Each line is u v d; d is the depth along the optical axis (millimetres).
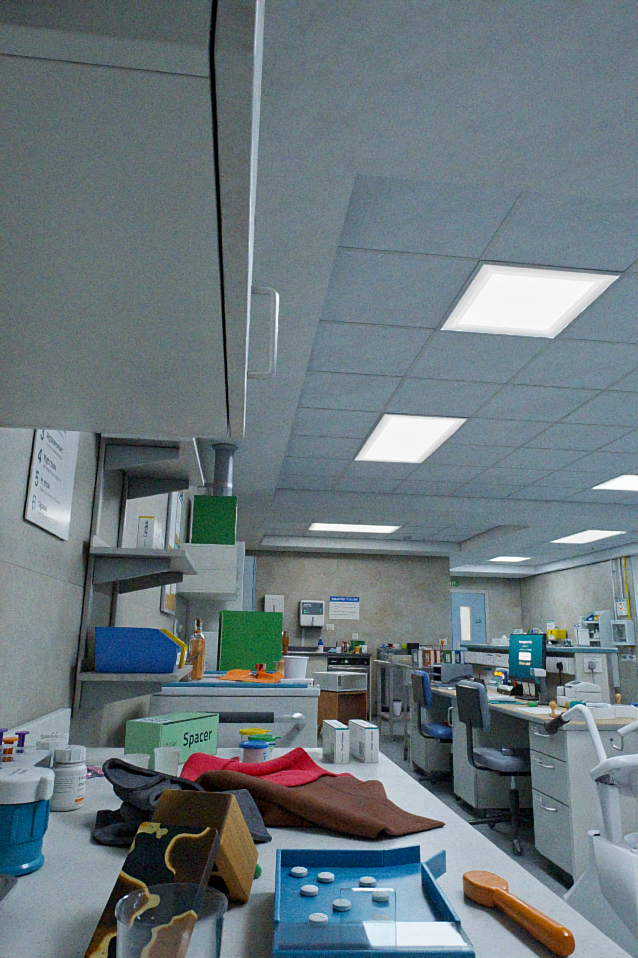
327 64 1519
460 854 650
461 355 3411
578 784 3010
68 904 512
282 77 1557
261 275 2411
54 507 1109
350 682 8054
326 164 1840
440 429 4609
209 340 579
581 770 3026
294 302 2601
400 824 724
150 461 1458
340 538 9659
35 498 1006
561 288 2743
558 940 438
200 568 3300
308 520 8305
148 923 414
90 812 776
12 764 713
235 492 6060
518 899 497
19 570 967
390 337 3226
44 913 495
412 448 5080
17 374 663
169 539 2771
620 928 2158
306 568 10076
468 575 13330
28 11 285
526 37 1441
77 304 520
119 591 1688
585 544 9863
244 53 296
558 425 4484
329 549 9832
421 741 5417
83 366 640
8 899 519
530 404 4097
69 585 1254
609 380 3699
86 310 529
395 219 2317
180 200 393
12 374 664
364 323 3084
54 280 485
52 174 373
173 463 1608
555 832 3124
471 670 5662
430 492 6591
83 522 1341
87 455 1348
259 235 2171
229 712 1710
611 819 2281
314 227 2123
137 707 2206
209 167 365
